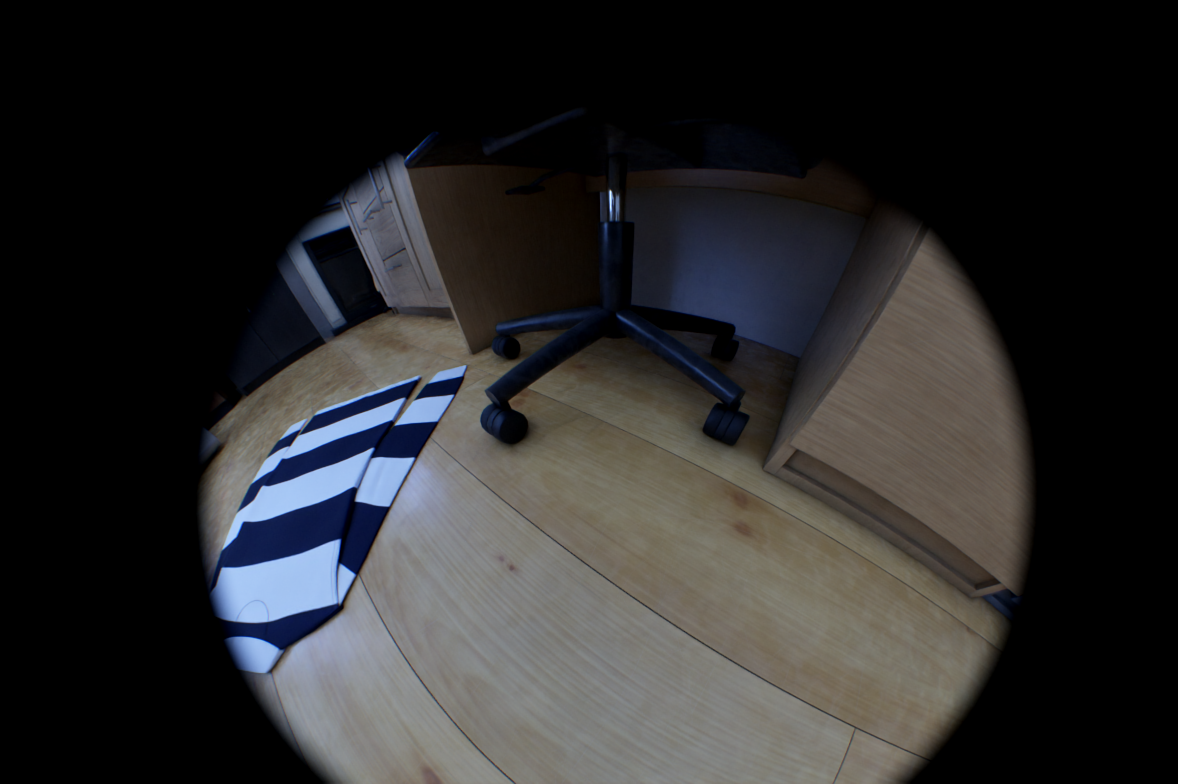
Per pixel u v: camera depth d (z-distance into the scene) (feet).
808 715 0.454
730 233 1.346
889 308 0.325
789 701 0.484
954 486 0.429
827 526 0.802
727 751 0.427
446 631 0.592
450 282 1.209
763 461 0.995
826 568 0.705
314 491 0.843
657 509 0.848
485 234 1.149
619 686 0.534
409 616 0.605
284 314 2.142
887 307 0.327
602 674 0.552
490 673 0.538
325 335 3.440
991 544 0.392
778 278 1.419
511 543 0.766
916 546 0.671
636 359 1.545
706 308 1.955
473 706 0.483
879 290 0.365
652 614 0.644
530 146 0.396
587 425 1.115
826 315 1.161
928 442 0.433
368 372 1.708
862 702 0.446
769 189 0.853
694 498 0.876
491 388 0.850
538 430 1.096
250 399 2.041
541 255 1.565
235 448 1.208
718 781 0.382
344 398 1.447
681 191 1.241
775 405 1.268
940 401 0.358
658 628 0.621
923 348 0.324
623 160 0.538
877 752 0.347
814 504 0.862
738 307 1.784
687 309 2.065
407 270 2.034
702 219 1.358
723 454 1.014
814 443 0.688
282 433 1.243
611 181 0.610
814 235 1.037
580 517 0.827
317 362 2.327
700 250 1.573
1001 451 0.285
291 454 1.039
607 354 1.591
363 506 0.809
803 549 0.751
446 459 0.992
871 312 0.389
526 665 0.558
